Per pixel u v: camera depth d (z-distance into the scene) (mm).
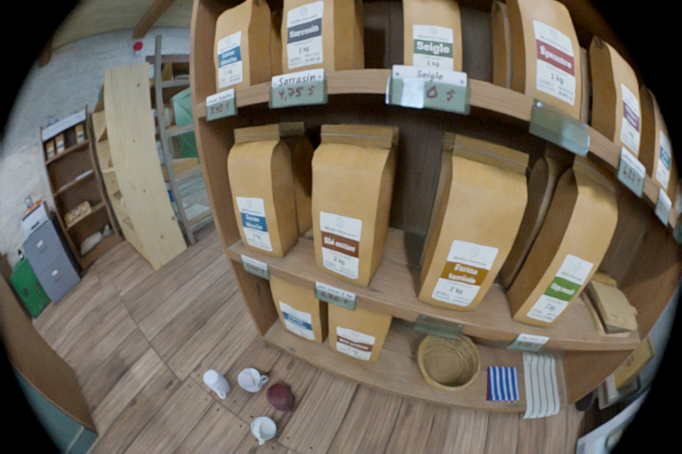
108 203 1551
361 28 290
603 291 255
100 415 288
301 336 811
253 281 705
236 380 716
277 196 451
